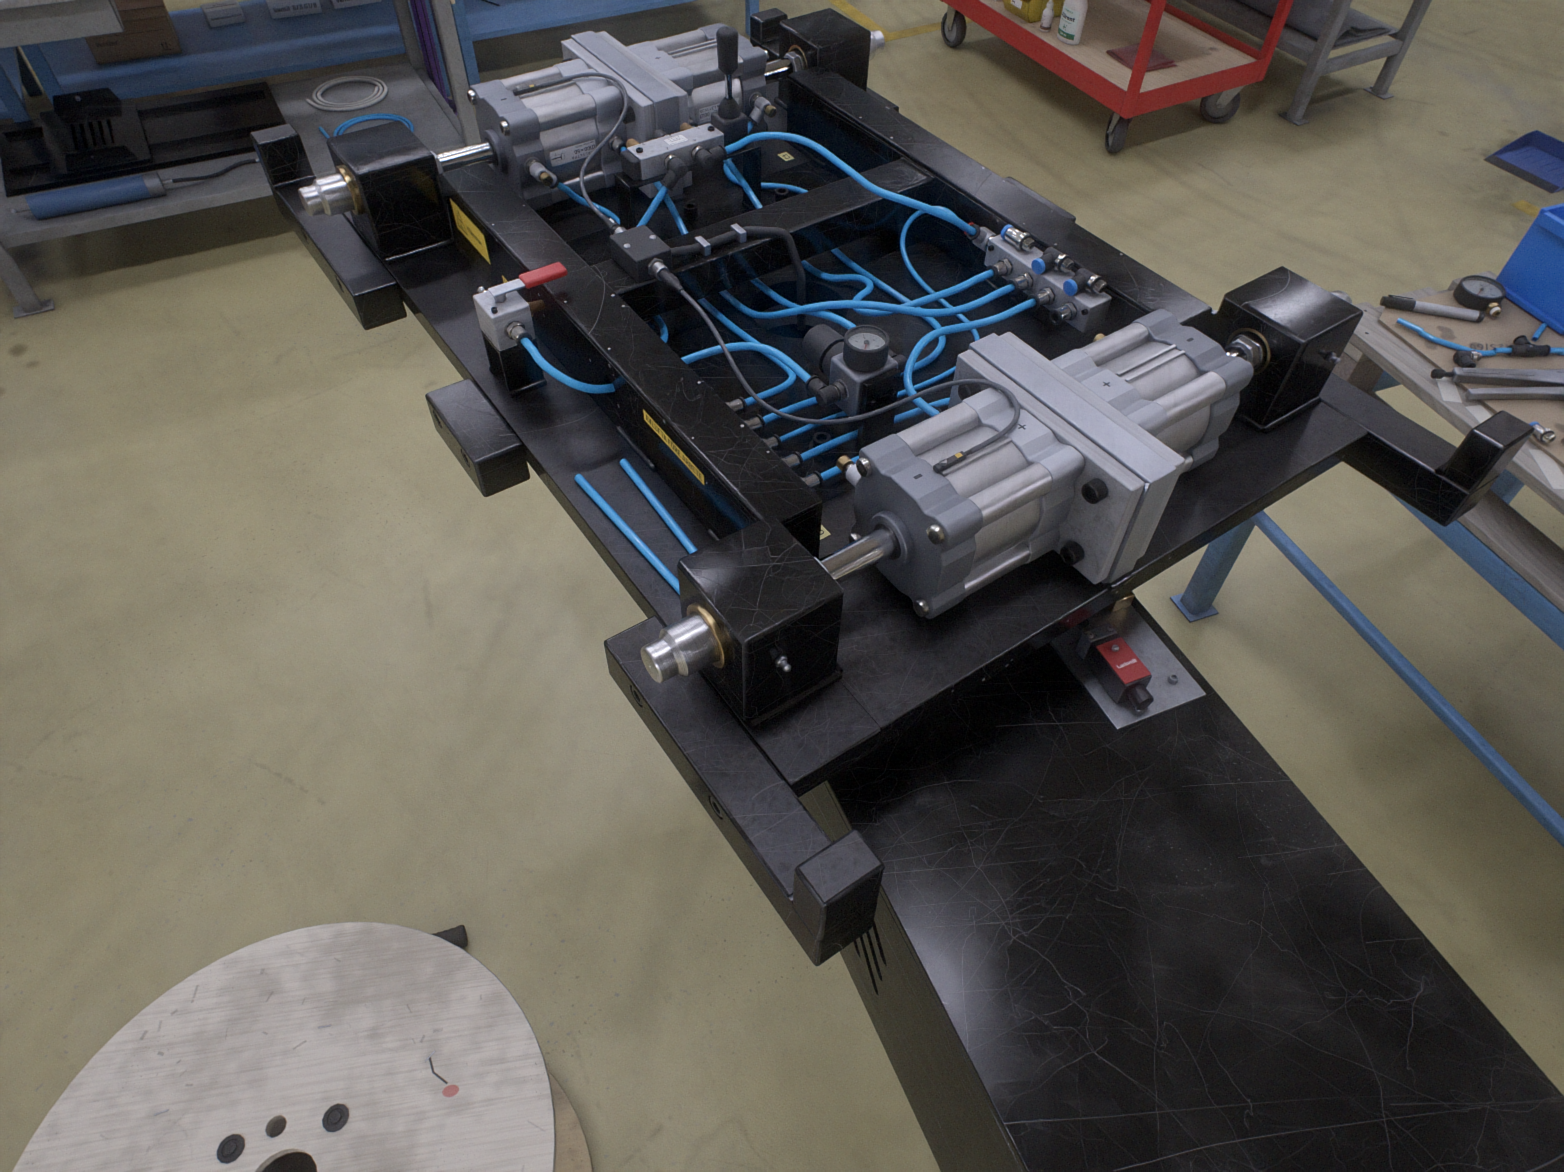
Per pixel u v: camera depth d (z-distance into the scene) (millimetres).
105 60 3208
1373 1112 730
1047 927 809
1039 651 986
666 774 1838
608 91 1208
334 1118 1118
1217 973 790
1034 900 823
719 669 778
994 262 1111
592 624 2057
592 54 1269
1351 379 1588
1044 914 816
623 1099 1492
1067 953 796
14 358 2560
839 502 947
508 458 992
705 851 1743
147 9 3219
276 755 1850
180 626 2034
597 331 965
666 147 1143
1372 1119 727
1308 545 2240
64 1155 1097
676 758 796
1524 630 2097
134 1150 1100
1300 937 810
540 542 2200
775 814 738
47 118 2868
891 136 1227
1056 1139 713
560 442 993
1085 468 819
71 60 3219
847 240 1164
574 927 1654
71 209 2604
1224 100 3446
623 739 1884
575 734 1889
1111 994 777
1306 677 2009
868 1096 1501
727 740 778
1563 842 1465
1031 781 894
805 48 1365
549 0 3635
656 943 1640
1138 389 875
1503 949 1669
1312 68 3402
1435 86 3713
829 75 1330
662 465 947
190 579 2113
